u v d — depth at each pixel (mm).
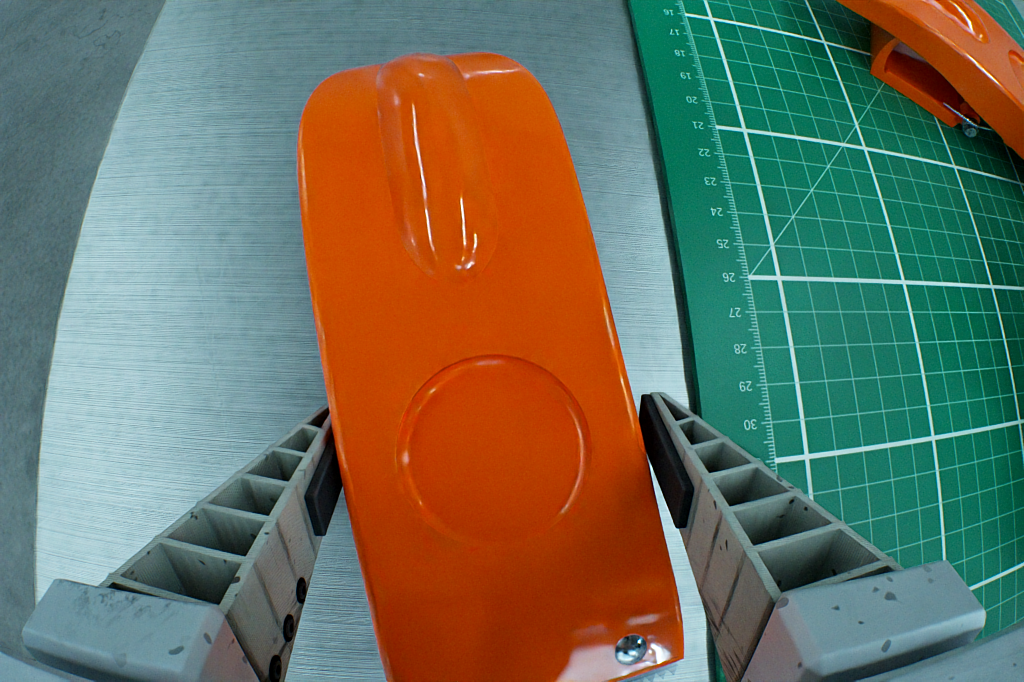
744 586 67
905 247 159
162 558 66
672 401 112
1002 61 152
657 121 156
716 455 97
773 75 169
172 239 131
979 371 151
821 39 180
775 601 58
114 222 130
